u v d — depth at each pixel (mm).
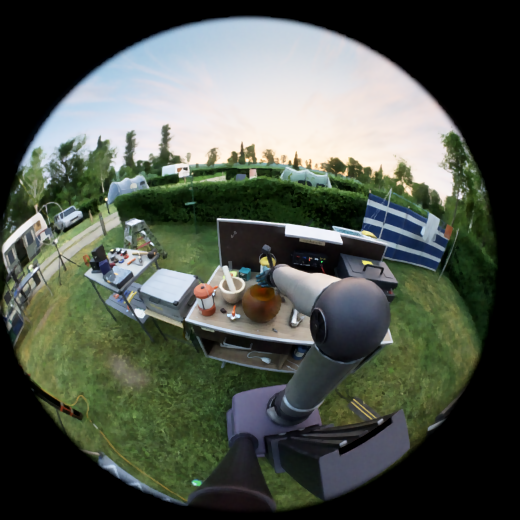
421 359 822
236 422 337
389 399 654
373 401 725
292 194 2891
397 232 2224
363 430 82
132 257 1260
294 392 228
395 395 663
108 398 664
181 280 1126
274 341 672
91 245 3223
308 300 205
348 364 135
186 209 3544
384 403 656
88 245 3262
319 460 58
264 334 691
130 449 317
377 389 812
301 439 166
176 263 2471
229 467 54
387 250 2494
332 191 2618
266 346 733
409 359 922
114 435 361
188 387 1000
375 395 768
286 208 2996
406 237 2180
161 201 3402
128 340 1266
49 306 1205
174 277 1149
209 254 2696
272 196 2871
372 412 631
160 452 414
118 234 3683
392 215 2111
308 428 293
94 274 1023
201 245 2961
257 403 397
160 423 660
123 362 1044
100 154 18797
